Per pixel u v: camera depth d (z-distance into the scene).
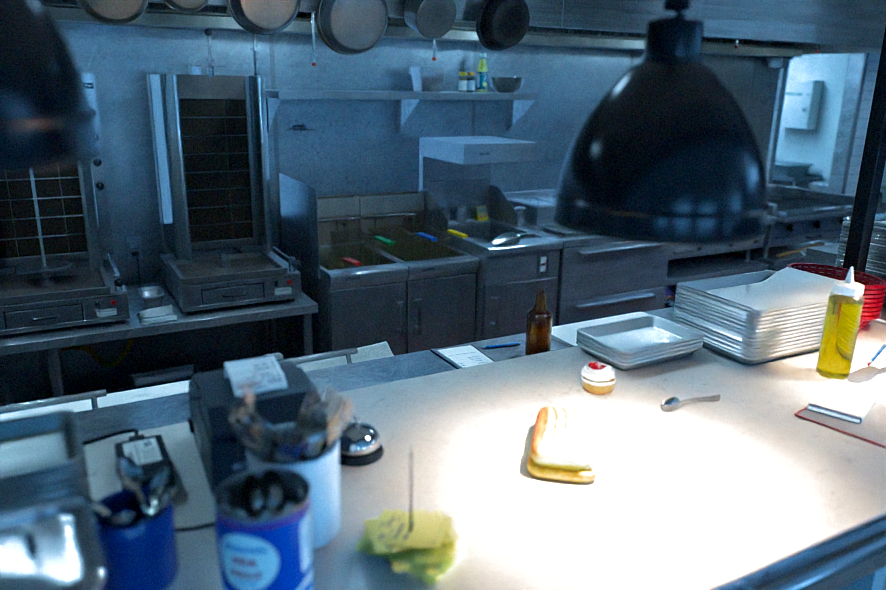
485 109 4.365
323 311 3.422
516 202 4.309
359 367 1.690
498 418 1.262
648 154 0.829
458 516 0.974
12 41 0.499
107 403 1.746
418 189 4.286
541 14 2.940
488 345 2.273
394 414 1.271
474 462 1.114
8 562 0.636
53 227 3.189
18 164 0.499
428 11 2.577
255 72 3.650
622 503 1.011
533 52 4.424
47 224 3.175
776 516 0.986
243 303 3.171
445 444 1.168
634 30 3.185
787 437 1.210
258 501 0.814
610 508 0.998
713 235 0.830
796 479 1.080
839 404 1.316
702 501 1.019
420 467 1.097
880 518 0.990
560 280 3.837
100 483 1.039
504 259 3.635
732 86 5.307
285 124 3.812
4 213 3.086
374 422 1.239
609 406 1.317
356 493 1.024
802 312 1.528
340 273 3.297
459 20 2.775
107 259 3.437
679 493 1.038
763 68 5.414
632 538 0.933
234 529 0.729
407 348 3.591
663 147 0.825
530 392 1.371
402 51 4.019
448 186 4.182
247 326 3.996
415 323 3.571
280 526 0.734
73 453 0.887
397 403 1.314
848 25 3.855
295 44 3.731
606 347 1.495
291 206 3.615
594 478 1.056
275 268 3.323
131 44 3.374
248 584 0.744
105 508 0.823
